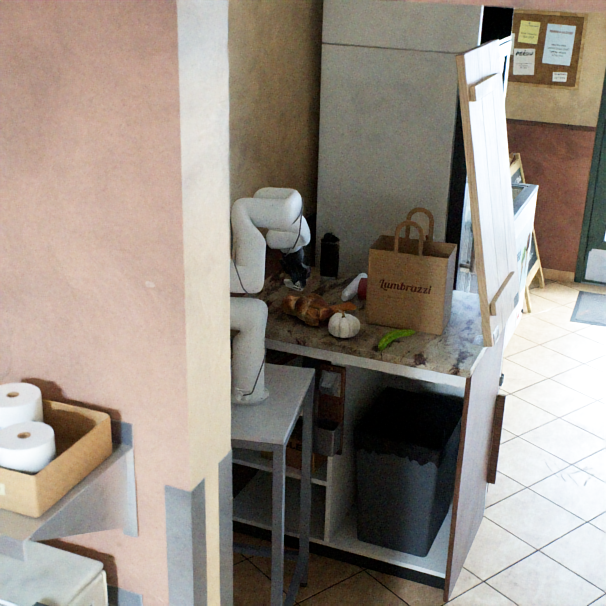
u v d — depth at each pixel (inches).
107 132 43.45
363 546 130.05
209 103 43.98
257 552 127.83
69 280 47.49
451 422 133.59
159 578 52.69
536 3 34.30
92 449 46.93
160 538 51.54
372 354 115.91
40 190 46.16
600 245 239.26
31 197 46.53
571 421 174.75
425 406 134.38
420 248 117.44
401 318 121.81
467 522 130.56
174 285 45.08
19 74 44.19
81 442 45.85
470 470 124.88
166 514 50.63
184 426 48.00
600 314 223.77
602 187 233.93
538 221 241.94
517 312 205.75
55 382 50.39
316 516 136.36
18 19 43.12
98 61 42.28
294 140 139.87
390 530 128.15
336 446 121.71
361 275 136.21
